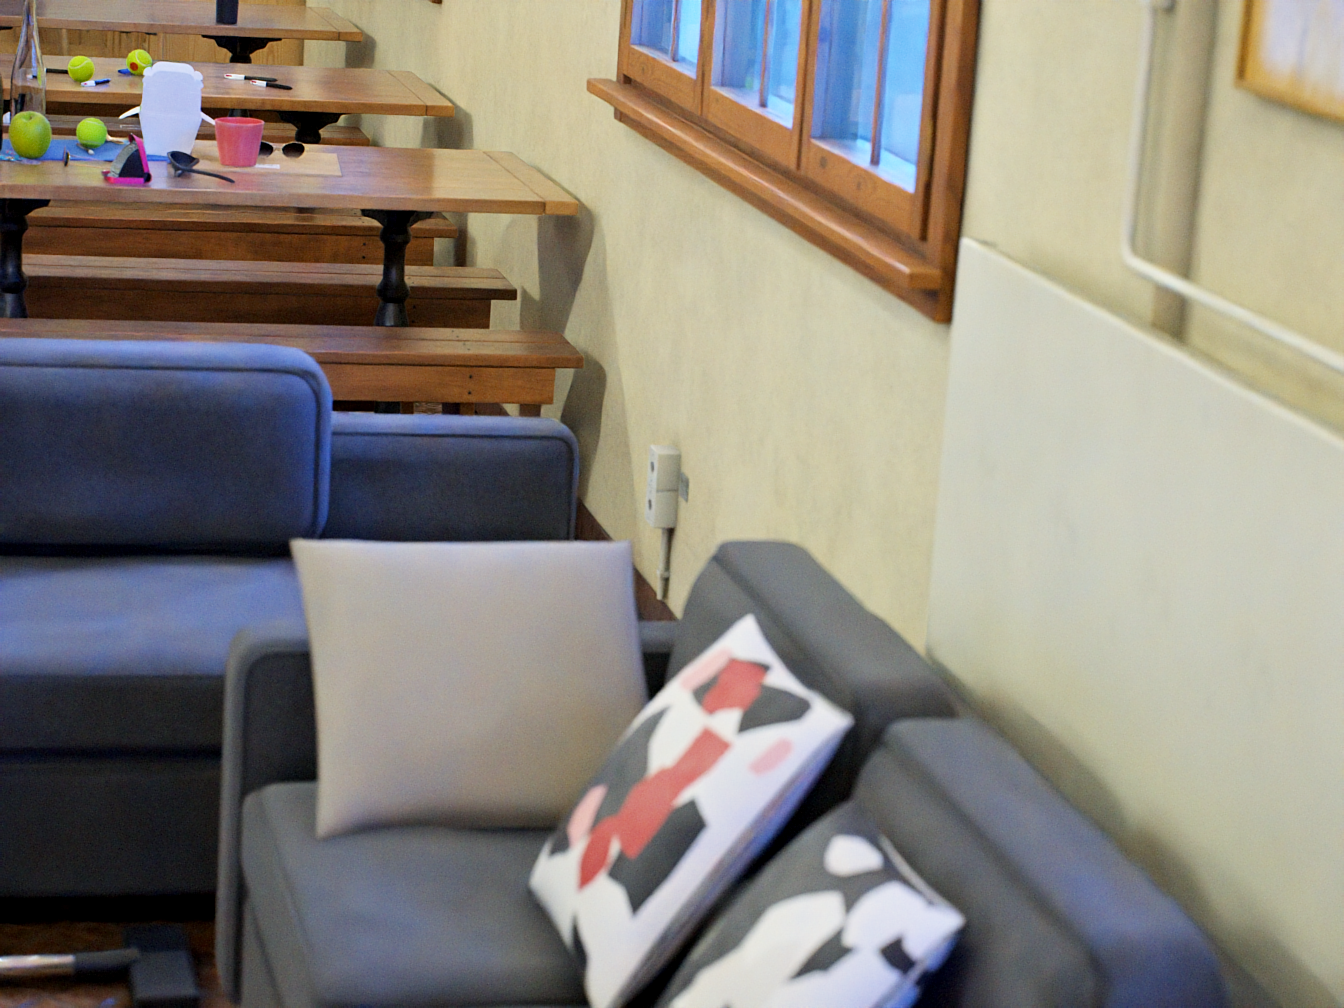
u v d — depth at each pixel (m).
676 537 6.464
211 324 7.095
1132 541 3.877
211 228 8.449
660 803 3.630
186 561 5.279
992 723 4.159
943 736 3.535
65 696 4.730
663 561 6.512
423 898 3.902
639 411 6.787
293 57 12.133
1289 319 3.784
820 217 5.215
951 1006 3.204
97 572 5.209
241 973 4.420
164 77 7.313
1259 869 3.514
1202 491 3.676
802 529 5.595
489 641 4.206
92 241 8.391
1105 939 2.994
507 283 7.834
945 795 3.401
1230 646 3.596
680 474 6.422
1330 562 3.353
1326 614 3.360
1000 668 4.323
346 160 7.535
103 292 7.568
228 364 5.272
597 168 7.206
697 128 6.211
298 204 7.019
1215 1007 2.972
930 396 4.929
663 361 6.587
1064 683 4.092
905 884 3.214
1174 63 4.021
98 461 5.206
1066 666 4.086
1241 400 3.574
